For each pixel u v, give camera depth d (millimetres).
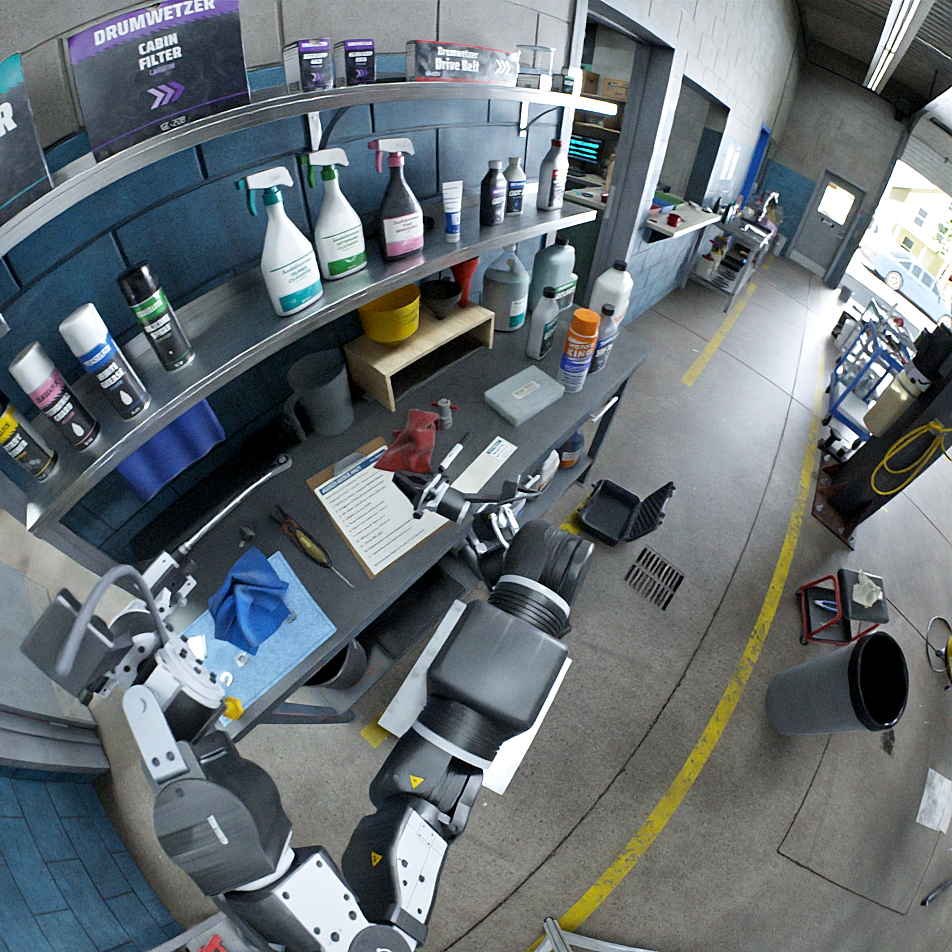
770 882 802
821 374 2910
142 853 752
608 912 851
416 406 1039
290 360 908
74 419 385
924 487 2161
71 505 400
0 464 373
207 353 555
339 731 1270
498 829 1086
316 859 150
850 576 1271
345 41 335
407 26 456
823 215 4245
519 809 1134
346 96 370
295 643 668
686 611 1604
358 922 129
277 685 619
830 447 2236
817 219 4388
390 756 317
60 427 369
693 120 2144
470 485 898
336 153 505
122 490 680
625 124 1454
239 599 660
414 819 247
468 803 294
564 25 644
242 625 643
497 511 682
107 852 621
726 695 1368
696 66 1152
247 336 579
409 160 758
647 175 1607
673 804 1112
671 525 1866
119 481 663
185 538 774
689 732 1287
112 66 130
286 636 674
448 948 764
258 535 796
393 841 214
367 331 894
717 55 1167
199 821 119
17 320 305
